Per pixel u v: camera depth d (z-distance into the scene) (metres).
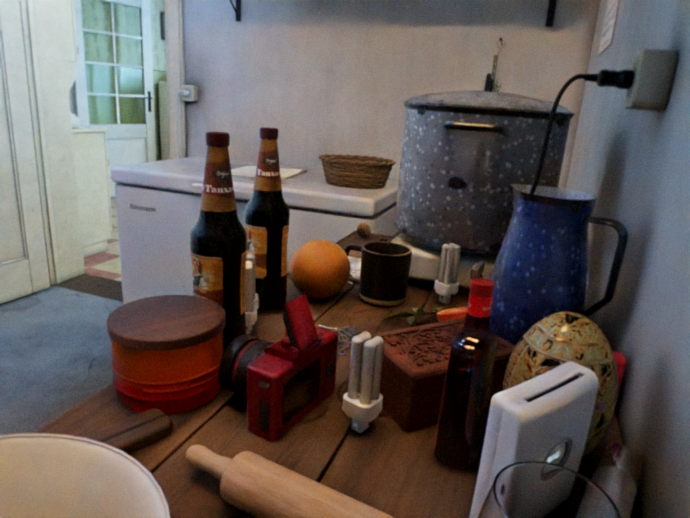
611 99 1.057
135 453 0.460
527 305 0.638
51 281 2.931
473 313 0.437
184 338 0.497
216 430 0.500
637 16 0.892
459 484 0.449
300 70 2.089
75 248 3.058
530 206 0.628
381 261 0.807
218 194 0.580
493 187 0.824
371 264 0.816
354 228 1.552
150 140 5.635
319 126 2.124
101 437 0.457
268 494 0.375
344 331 0.730
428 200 0.875
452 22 1.846
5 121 2.495
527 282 0.636
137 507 0.327
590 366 0.428
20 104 2.538
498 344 0.575
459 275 0.889
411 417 0.511
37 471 0.358
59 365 2.099
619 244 0.591
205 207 0.584
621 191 0.789
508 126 0.795
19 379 1.977
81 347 2.258
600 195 0.998
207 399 0.541
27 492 0.354
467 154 0.819
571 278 0.628
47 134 2.751
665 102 0.586
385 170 1.675
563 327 0.444
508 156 0.809
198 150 2.355
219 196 0.580
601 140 1.111
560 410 0.363
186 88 2.247
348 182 1.680
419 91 1.950
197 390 0.525
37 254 2.774
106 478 0.350
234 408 0.538
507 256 0.660
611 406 0.441
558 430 0.369
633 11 0.945
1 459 0.355
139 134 5.501
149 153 5.660
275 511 0.369
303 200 1.581
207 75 2.238
